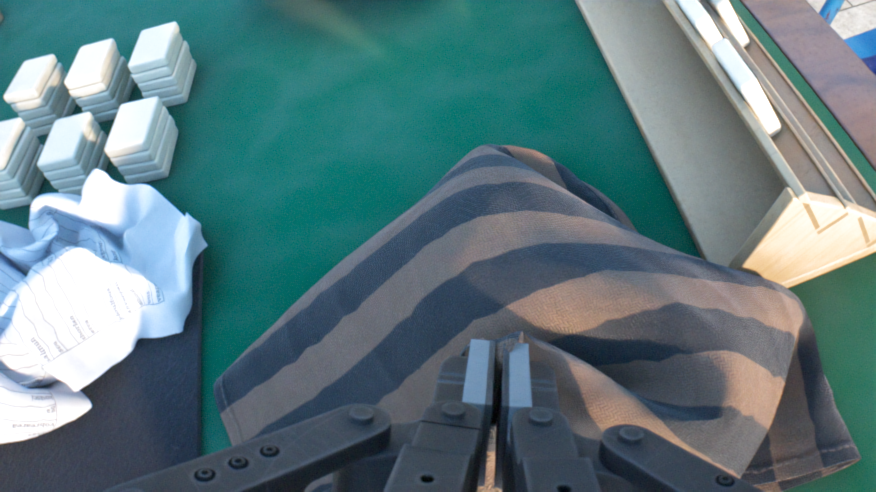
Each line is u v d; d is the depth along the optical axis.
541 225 0.212
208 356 0.256
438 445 0.108
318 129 0.367
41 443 0.220
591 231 0.213
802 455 0.184
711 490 0.095
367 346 0.215
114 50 0.407
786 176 0.212
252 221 0.318
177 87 0.395
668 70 0.351
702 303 0.181
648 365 0.177
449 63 0.398
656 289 0.182
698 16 0.271
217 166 0.353
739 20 0.335
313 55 0.425
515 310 0.189
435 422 0.116
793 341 0.192
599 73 0.370
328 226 0.310
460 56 0.401
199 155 0.362
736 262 0.225
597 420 0.154
